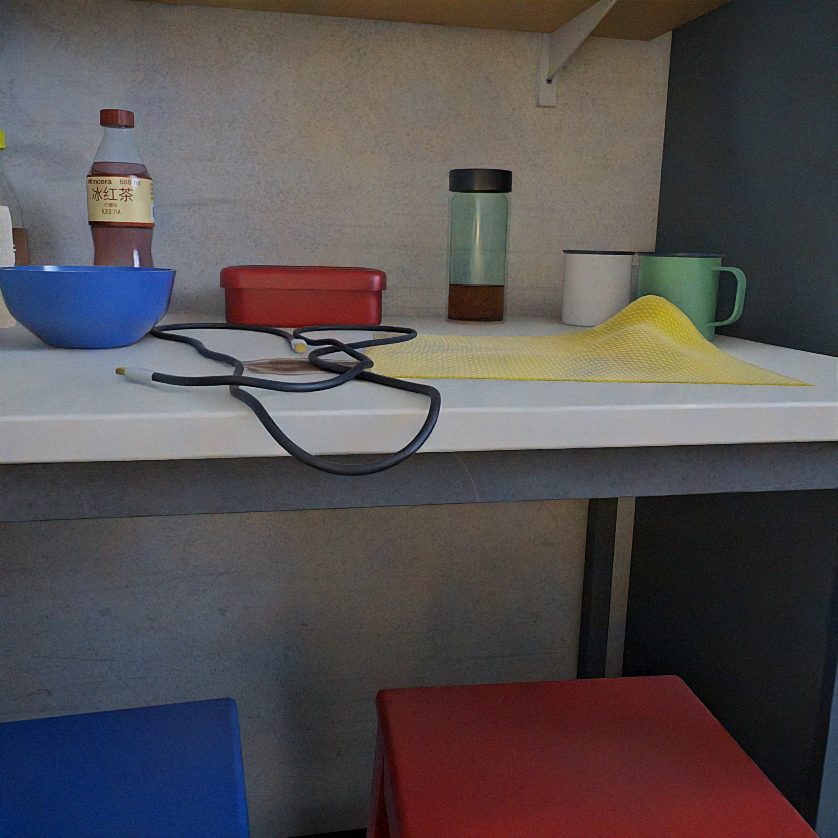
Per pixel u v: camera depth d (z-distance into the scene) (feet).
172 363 1.966
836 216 2.550
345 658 3.771
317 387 1.629
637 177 3.600
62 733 2.127
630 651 3.969
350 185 3.364
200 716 2.217
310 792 3.870
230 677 3.678
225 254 3.319
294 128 3.278
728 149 3.104
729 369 2.048
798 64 2.709
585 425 1.560
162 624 3.568
